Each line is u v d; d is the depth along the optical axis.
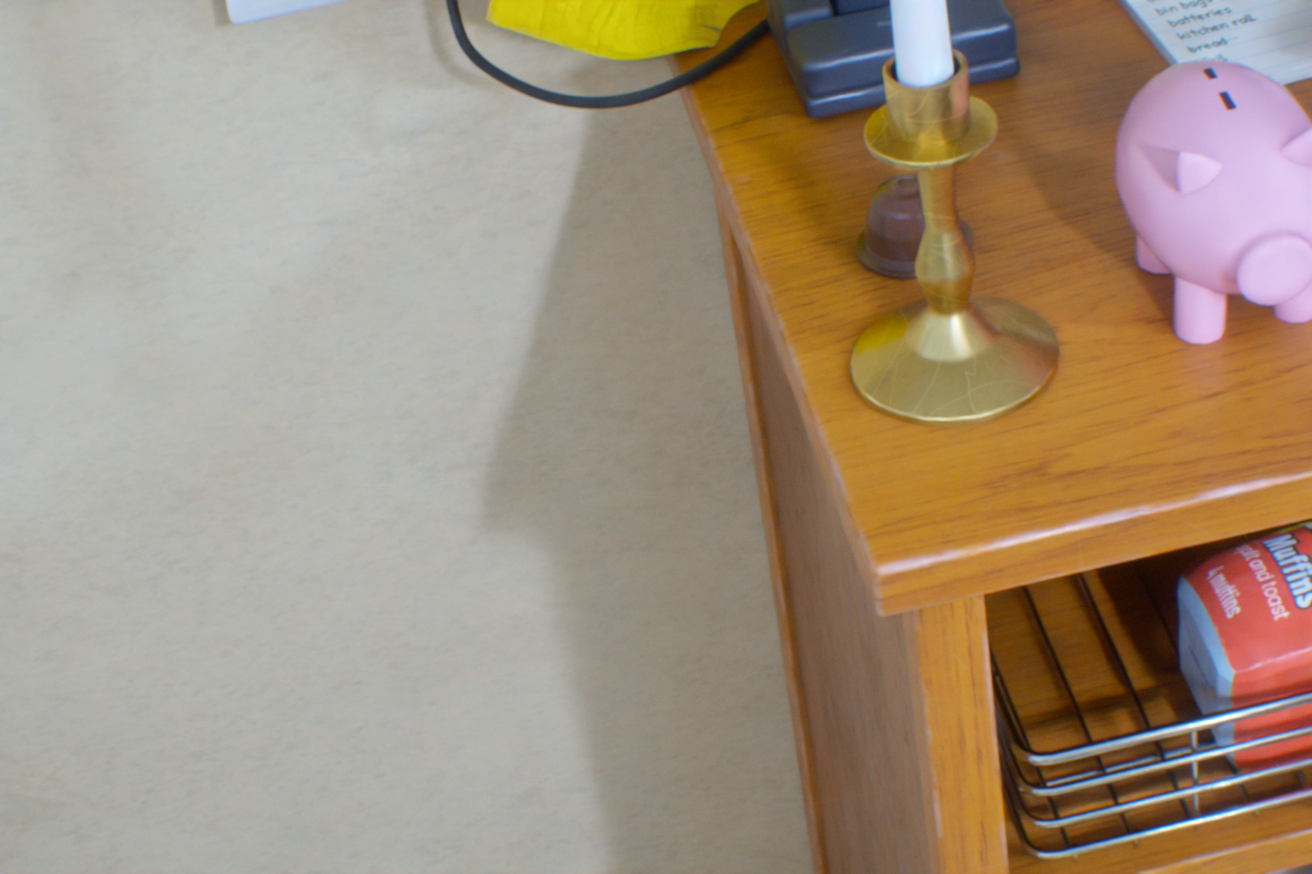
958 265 1.359
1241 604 1.461
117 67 1.689
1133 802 1.440
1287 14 1.571
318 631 1.924
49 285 1.757
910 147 1.319
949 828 1.419
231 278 1.775
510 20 1.597
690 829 2.067
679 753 2.028
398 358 1.824
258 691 1.943
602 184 1.782
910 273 1.452
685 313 1.840
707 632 1.976
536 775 2.018
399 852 2.036
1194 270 1.356
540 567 1.926
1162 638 1.582
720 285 1.834
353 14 1.696
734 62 1.617
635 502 1.910
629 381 1.860
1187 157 1.324
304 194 1.753
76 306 1.768
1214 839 1.472
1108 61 1.572
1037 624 1.590
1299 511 1.323
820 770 1.949
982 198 1.495
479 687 1.970
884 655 1.520
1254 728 1.465
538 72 1.735
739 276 1.769
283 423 1.836
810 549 1.738
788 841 2.088
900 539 1.315
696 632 1.975
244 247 1.765
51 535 1.852
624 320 1.836
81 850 1.991
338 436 1.847
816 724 1.912
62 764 1.949
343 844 2.024
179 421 1.823
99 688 1.921
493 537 1.907
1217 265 1.344
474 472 1.878
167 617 1.899
